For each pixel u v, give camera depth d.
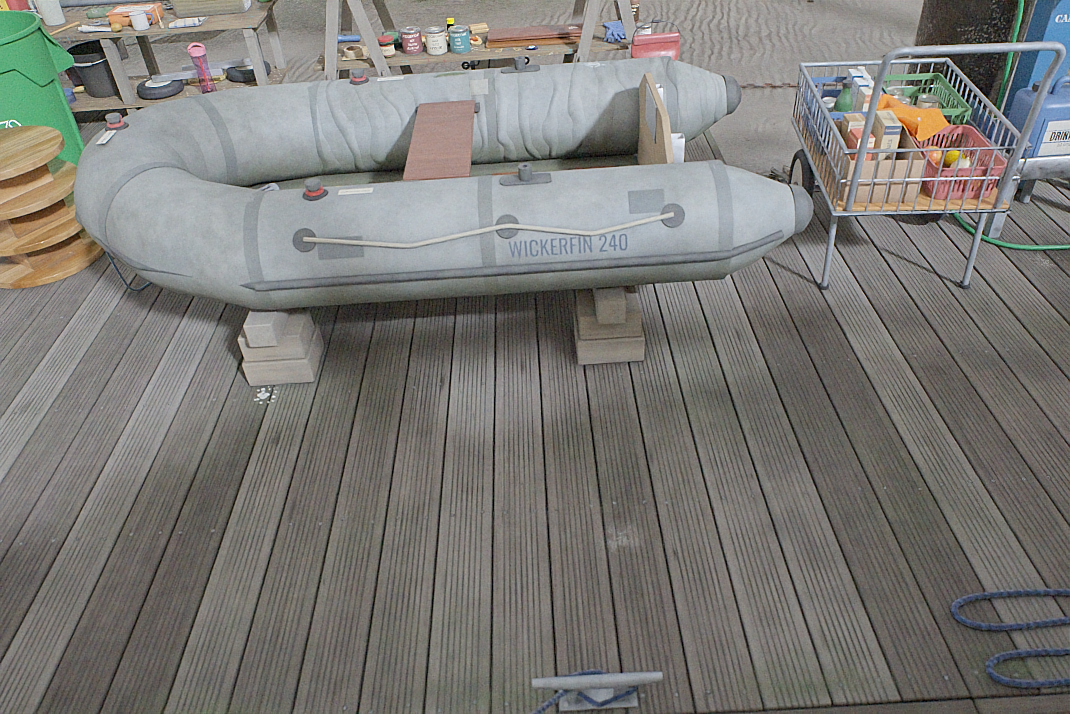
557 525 2.188
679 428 2.453
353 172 3.267
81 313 3.146
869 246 3.182
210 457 2.477
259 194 2.423
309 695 1.847
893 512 2.156
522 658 1.888
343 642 1.949
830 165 2.770
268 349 2.649
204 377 2.786
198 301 3.163
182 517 2.293
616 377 2.655
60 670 1.936
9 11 3.737
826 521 2.145
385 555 2.146
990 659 1.804
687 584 2.019
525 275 2.390
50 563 2.193
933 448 2.326
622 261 2.347
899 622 1.902
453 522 2.219
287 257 2.340
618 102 3.059
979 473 2.243
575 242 2.331
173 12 4.538
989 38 3.336
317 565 2.134
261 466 2.434
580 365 2.714
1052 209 3.318
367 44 4.310
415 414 2.574
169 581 2.122
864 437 2.377
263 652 1.942
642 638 1.909
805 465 2.304
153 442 2.544
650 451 2.385
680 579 2.032
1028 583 1.963
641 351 2.685
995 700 1.744
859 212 2.706
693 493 2.249
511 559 2.110
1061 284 2.909
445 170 2.574
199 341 2.954
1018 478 2.220
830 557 2.056
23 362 2.919
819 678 1.807
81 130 4.646
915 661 1.824
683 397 2.568
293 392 2.696
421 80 3.109
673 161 2.524
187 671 1.915
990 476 2.232
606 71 3.084
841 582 1.996
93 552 2.213
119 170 2.522
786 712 1.751
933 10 3.421
